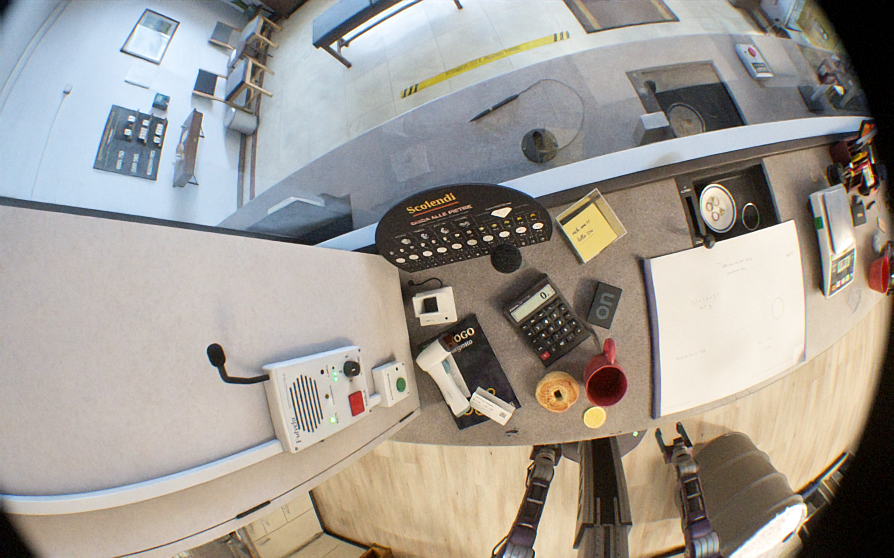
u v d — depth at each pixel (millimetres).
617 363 454
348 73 2299
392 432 567
